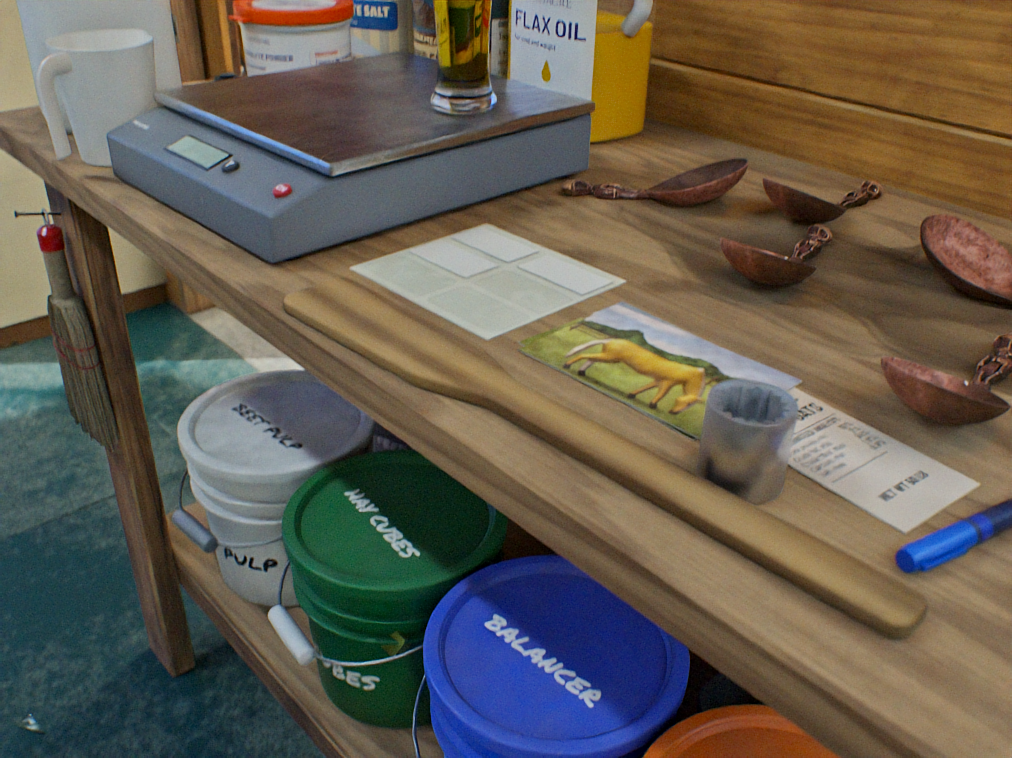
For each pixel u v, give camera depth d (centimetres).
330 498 113.0
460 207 87.4
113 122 93.0
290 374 136.6
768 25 100.8
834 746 40.2
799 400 58.7
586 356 63.0
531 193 91.1
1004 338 63.6
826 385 60.7
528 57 105.9
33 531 179.5
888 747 38.0
